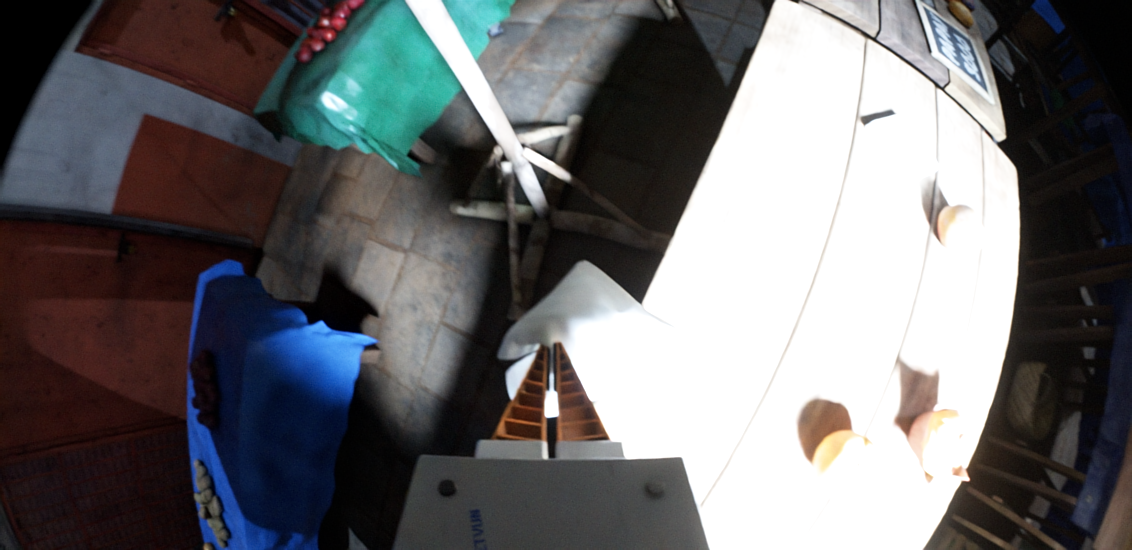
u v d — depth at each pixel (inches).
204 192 38.22
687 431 13.79
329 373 38.51
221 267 33.13
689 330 13.48
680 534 3.76
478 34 32.24
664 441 14.03
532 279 42.99
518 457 5.10
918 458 9.90
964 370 9.98
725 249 12.85
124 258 24.90
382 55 24.73
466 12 28.79
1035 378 20.48
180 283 42.58
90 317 19.23
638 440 14.28
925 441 9.40
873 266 11.17
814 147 11.26
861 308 11.53
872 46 8.85
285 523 37.92
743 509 13.40
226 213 46.58
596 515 3.96
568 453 5.21
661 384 13.90
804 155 11.46
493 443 5.28
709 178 12.69
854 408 11.92
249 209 52.27
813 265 11.97
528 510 3.97
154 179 24.28
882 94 9.48
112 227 18.08
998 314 8.87
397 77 28.36
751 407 13.10
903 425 11.24
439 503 3.93
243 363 26.74
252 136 42.44
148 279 33.19
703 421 13.61
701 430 13.65
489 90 20.43
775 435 12.90
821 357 12.19
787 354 12.59
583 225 40.75
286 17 29.79
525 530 3.75
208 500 32.70
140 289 31.72
